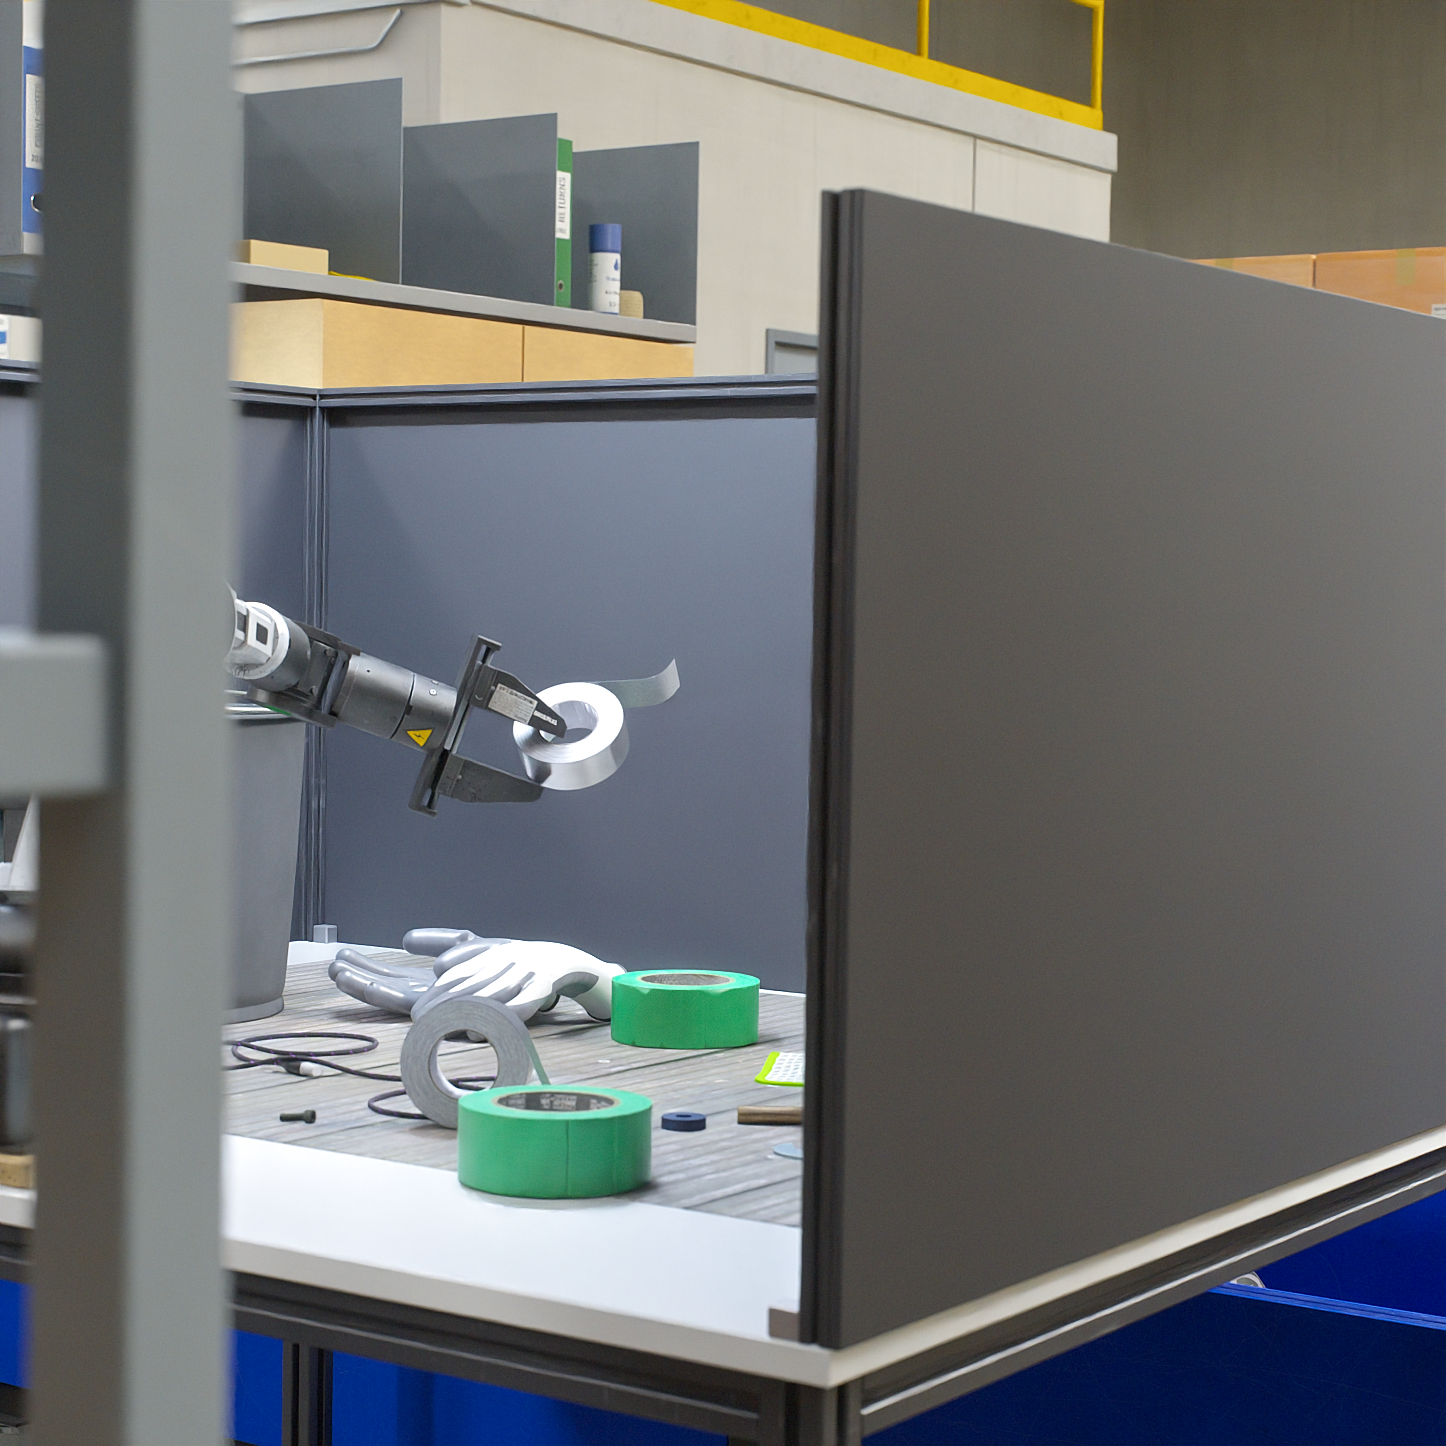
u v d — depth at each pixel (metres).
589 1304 1.595
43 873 0.605
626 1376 1.604
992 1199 1.627
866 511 1.490
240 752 2.529
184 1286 0.608
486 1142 1.873
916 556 1.531
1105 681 1.710
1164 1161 1.801
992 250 1.582
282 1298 1.737
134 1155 0.595
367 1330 1.705
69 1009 0.602
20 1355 3.604
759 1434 1.547
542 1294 1.614
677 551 2.889
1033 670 1.639
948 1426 2.855
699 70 10.220
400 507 3.088
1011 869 1.628
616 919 2.945
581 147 9.700
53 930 0.604
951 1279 1.594
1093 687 1.698
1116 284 1.700
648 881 2.921
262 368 5.432
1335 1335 2.624
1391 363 2.038
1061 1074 1.687
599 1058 2.411
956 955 1.583
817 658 1.498
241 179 5.902
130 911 0.592
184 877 0.603
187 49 0.594
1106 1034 1.730
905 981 1.541
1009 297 1.599
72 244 0.595
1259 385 1.864
